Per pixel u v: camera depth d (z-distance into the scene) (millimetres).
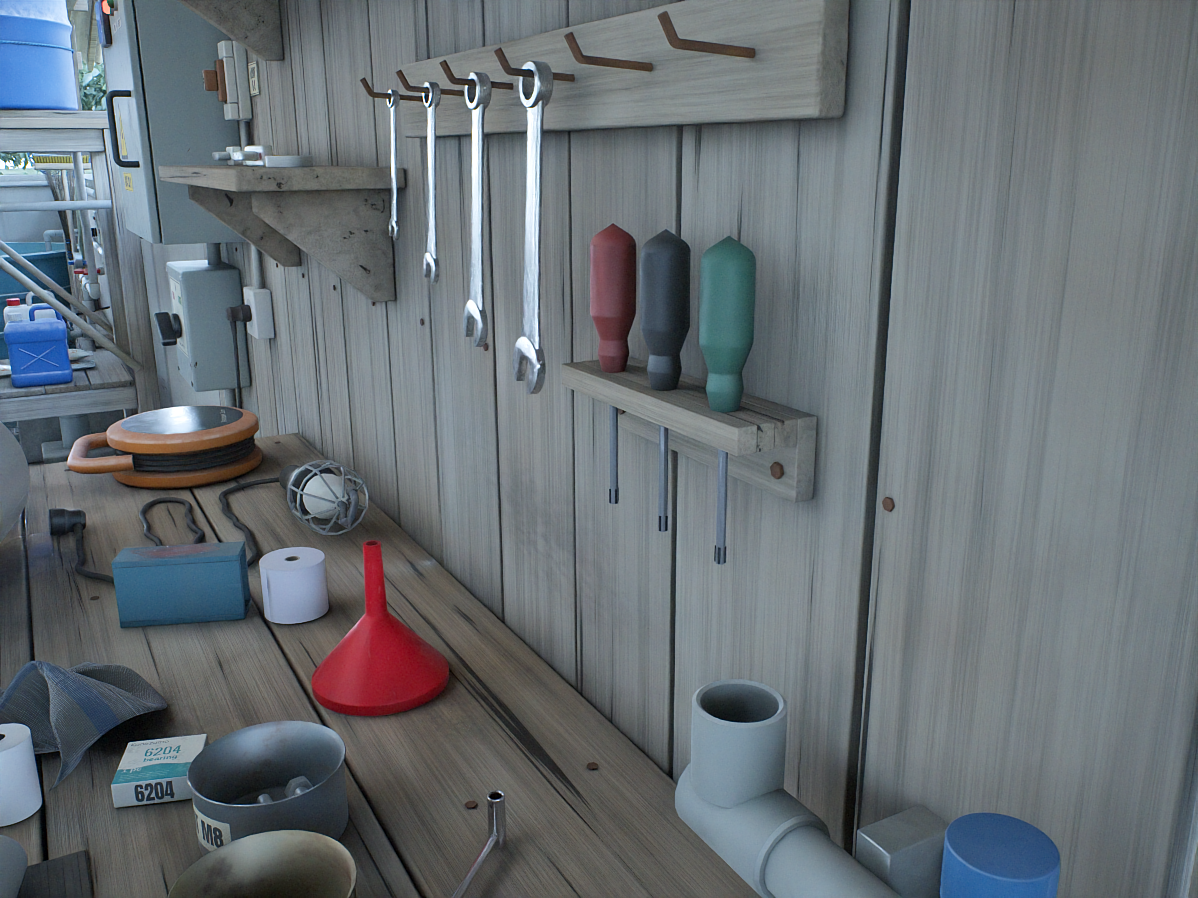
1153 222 400
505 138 903
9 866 638
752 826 553
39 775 816
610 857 698
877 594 565
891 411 537
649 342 644
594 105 720
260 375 2029
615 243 677
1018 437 469
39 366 3483
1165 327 402
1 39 3238
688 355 698
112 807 754
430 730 854
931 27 481
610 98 700
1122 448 425
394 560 1213
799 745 649
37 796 748
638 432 740
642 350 749
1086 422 438
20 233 7131
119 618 1037
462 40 955
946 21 473
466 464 1097
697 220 668
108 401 3538
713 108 601
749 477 630
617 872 684
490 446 1031
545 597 963
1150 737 432
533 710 884
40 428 4629
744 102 576
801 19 527
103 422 4749
